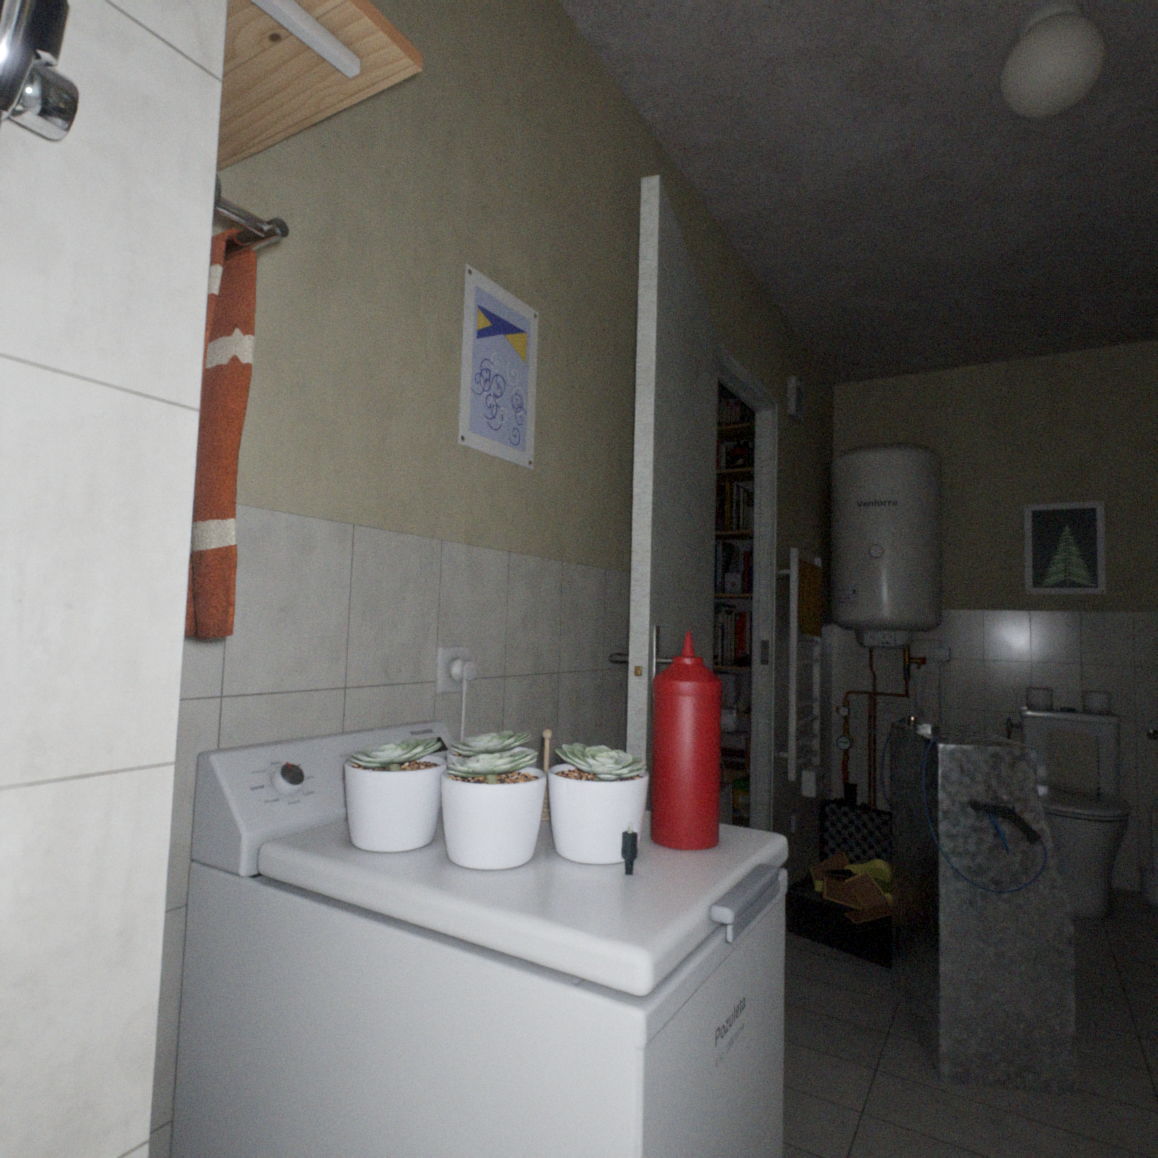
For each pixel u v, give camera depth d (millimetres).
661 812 811
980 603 3647
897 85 1857
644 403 1466
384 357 1172
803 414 3341
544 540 1564
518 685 1477
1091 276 2796
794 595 3014
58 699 444
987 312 3131
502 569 1435
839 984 2294
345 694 1097
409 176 1224
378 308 1162
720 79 1855
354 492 1115
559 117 1634
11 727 423
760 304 2924
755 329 2864
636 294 1960
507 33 1468
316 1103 702
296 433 1026
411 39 1232
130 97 484
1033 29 1601
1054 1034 1779
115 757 472
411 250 1227
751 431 4141
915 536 3383
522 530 1495
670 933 584
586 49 1741
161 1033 857
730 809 2860
